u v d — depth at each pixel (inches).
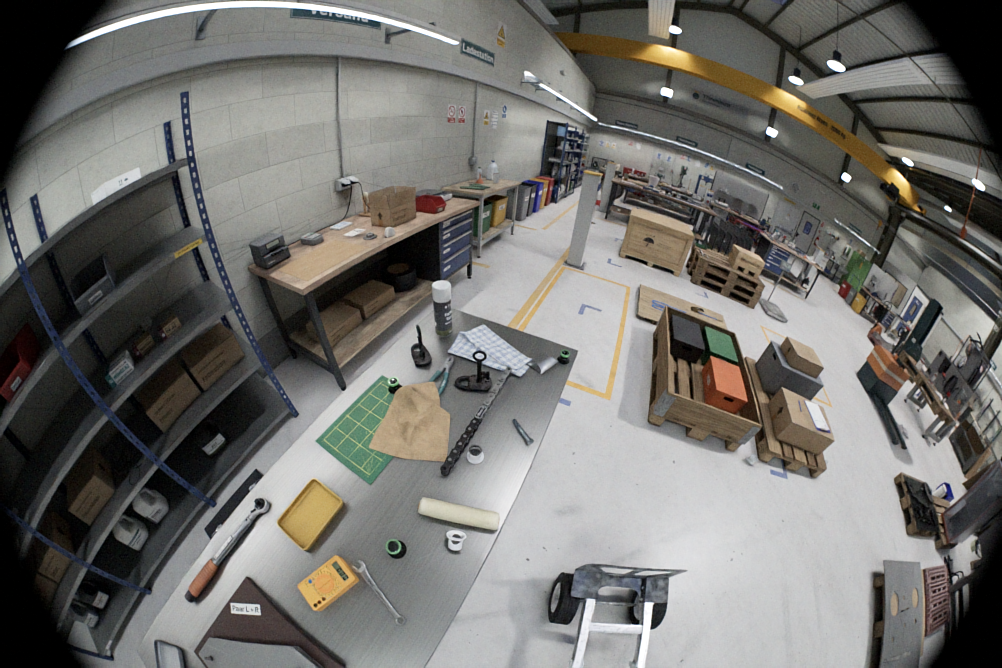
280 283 54.05
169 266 36.95
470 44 91.81
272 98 42.02
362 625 14.69
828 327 147.29
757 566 41.57
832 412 79.51
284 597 14.46
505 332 43.67
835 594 26.62
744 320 128.48
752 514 52.52
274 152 51.72
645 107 314.54
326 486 23.47
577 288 129.58
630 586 36.96
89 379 19.03
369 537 20.69
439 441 28.83
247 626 10.67
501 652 33.73
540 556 48.84
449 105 104.51
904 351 62.05
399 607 16.55
